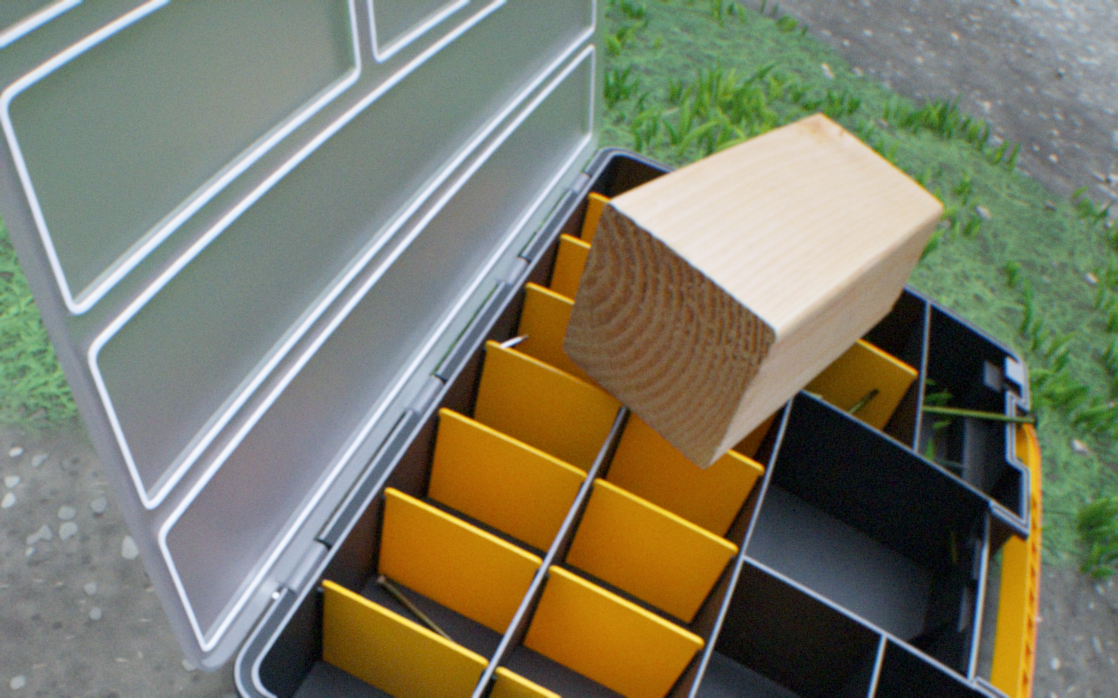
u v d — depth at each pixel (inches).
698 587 15.84
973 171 26.52
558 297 17.45
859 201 14.24
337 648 15.61
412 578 16.65
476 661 13.59
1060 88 31.99
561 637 15.65
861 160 15.09
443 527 14.98
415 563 16.22
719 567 15.15
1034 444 18.12
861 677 13.90
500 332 17.60
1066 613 17.48
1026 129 29.19
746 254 12.91
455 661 13.91
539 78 15.93
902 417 17.44
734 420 13.93
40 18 6.18
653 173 20.02
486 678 13.16
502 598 15.67
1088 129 30.08
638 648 14.72
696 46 28.65
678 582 16.03
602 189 20.71
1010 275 23.40
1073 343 22.16
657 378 14.70
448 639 16.32
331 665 16.20
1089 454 19.93
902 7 34.54
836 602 17.06
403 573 16.67
